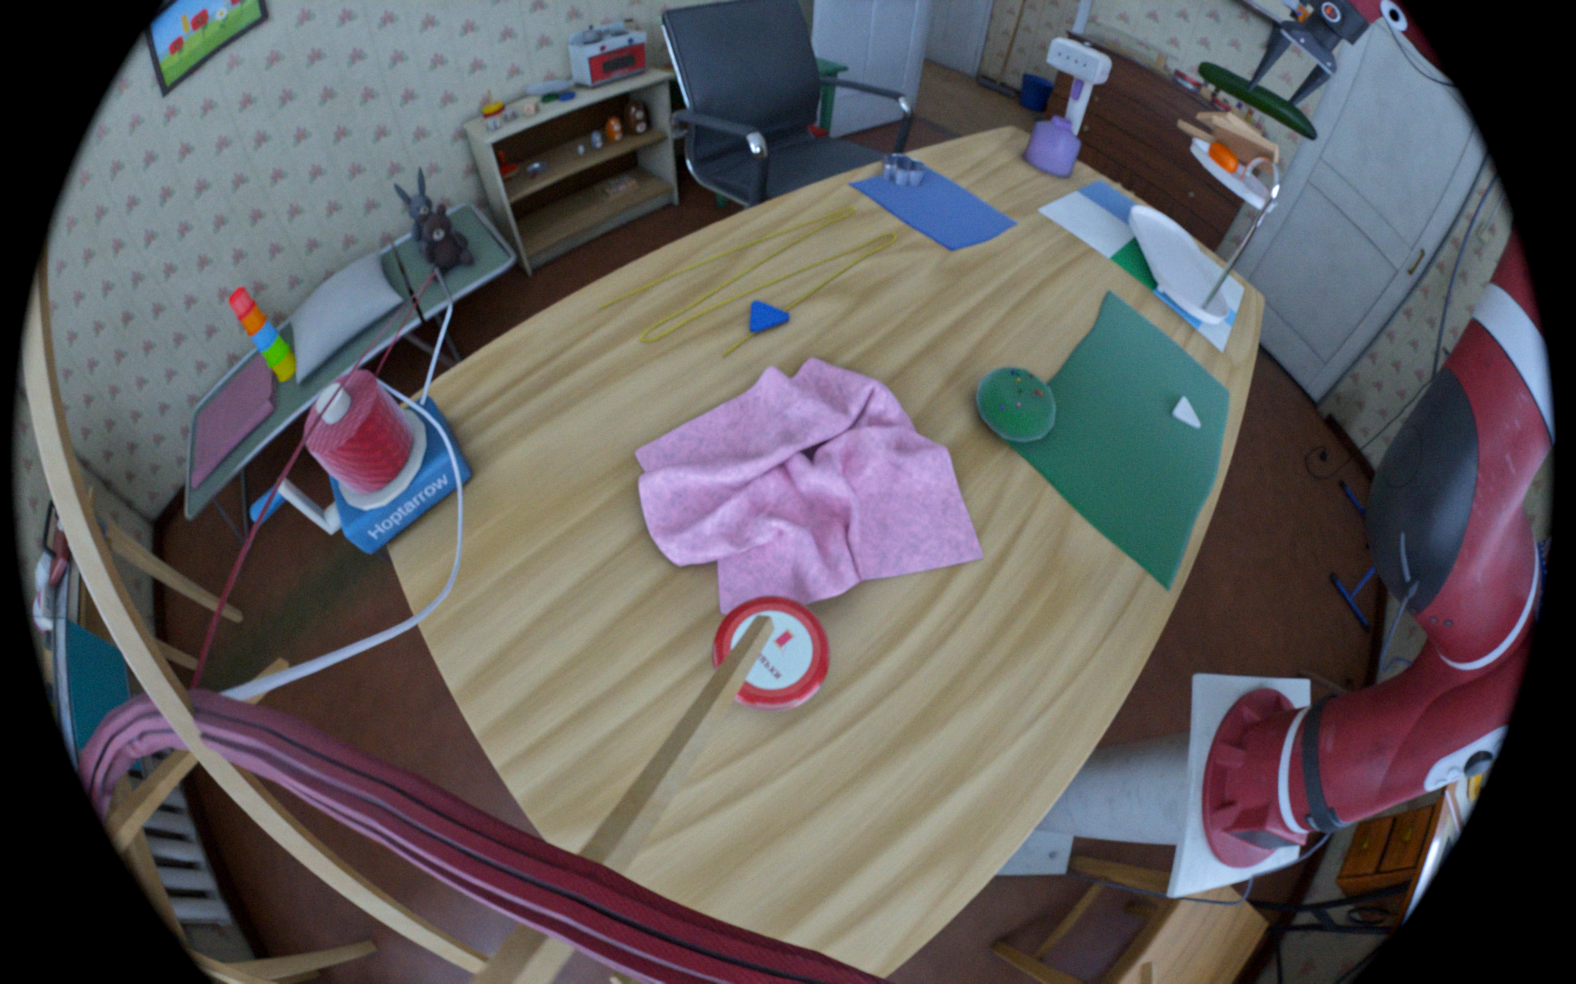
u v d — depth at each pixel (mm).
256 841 595
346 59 834
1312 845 653
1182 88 1195
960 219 644
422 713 933
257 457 1261
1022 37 2936
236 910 392
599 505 397
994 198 693
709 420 442
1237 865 257
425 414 358
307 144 931
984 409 437
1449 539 103
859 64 2130
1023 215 673
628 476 412
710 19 1000
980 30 3150
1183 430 468
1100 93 1500
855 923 242
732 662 131
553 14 1243
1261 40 906
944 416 458
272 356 996
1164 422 472
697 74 1065
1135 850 801
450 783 857
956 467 430
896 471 407
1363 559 1199
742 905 249
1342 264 1217
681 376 469
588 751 299
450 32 1040
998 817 281
